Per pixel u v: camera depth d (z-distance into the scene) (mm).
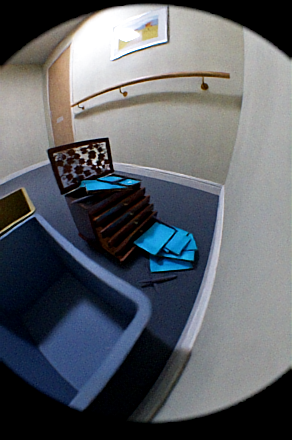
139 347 228
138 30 402
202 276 416
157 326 280
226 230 408
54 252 335
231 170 684
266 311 71
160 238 500
